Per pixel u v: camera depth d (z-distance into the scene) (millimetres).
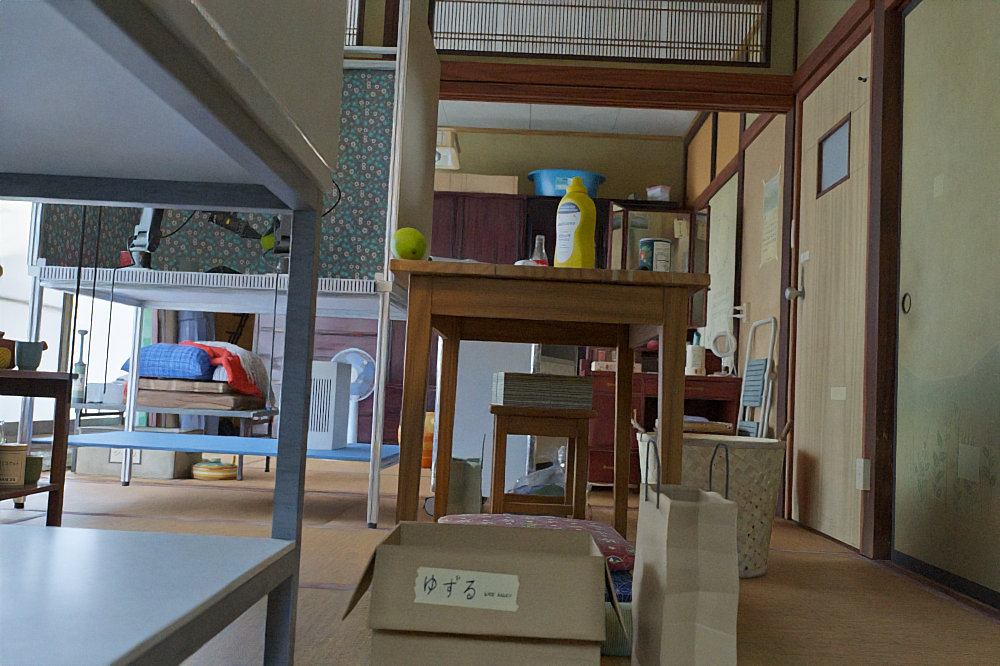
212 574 1066
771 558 2762
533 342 2524
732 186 5125
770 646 1743
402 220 3094
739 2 4009
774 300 4111
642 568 1485
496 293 1717
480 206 6112
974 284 2381
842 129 3373
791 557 2799
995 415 2244
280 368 6216
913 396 2717
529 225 6090
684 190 6627
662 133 6649
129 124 1081
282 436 1345
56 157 1265
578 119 6417
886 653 1733
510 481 3216
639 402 4500
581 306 1712
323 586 2067
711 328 5511
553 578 1285
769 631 1859
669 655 1295
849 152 3238
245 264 3853
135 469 4089
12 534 1261
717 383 4499
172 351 4199
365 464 5426
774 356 4068
